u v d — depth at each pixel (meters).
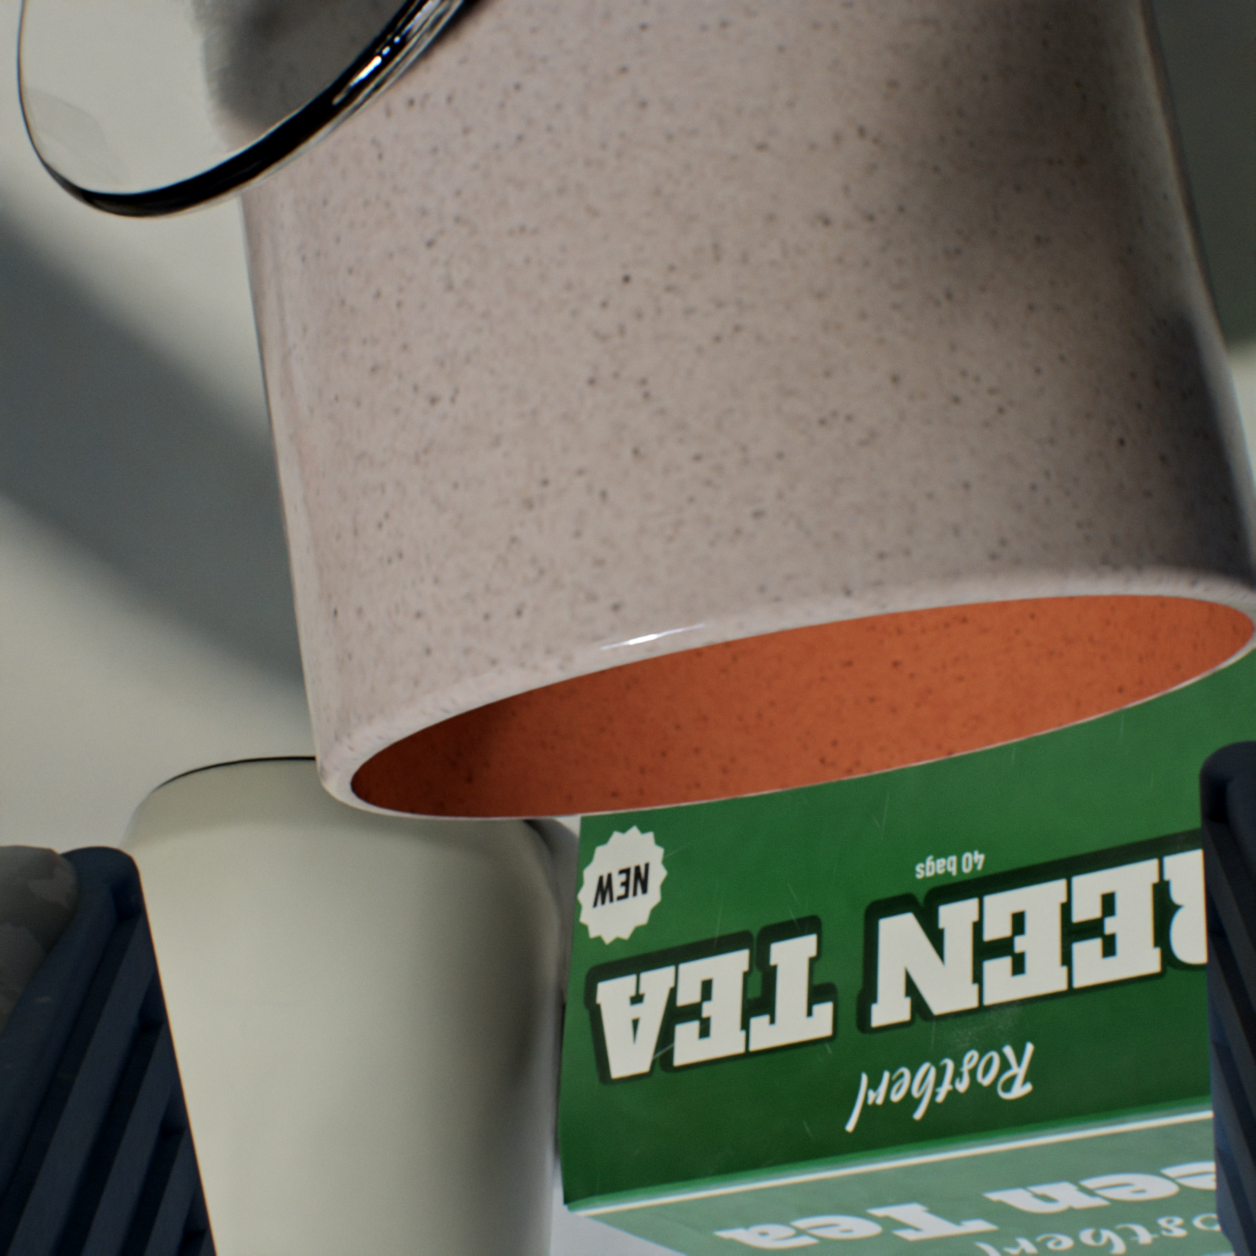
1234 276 0.337
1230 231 0.329
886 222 0.213
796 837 0.414
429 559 0.218
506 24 0.219
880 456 0.209
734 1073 0.406
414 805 0.261
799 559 0.207
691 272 0.212
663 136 0.214
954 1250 0.427
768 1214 0.416
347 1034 0.453
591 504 0.211
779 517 0.208
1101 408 0.217
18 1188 0.102
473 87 0.219
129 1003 0.116
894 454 0.209
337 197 0.228
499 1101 0.463
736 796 0.282
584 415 0.212
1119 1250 0.420
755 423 0.209
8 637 0.445
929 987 0.389
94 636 0.443
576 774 0.277
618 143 0.215
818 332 0.211
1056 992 0.376
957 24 0.219
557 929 0.491
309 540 0.233
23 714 0.470
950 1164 0.387
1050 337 0.216
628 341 0.212
